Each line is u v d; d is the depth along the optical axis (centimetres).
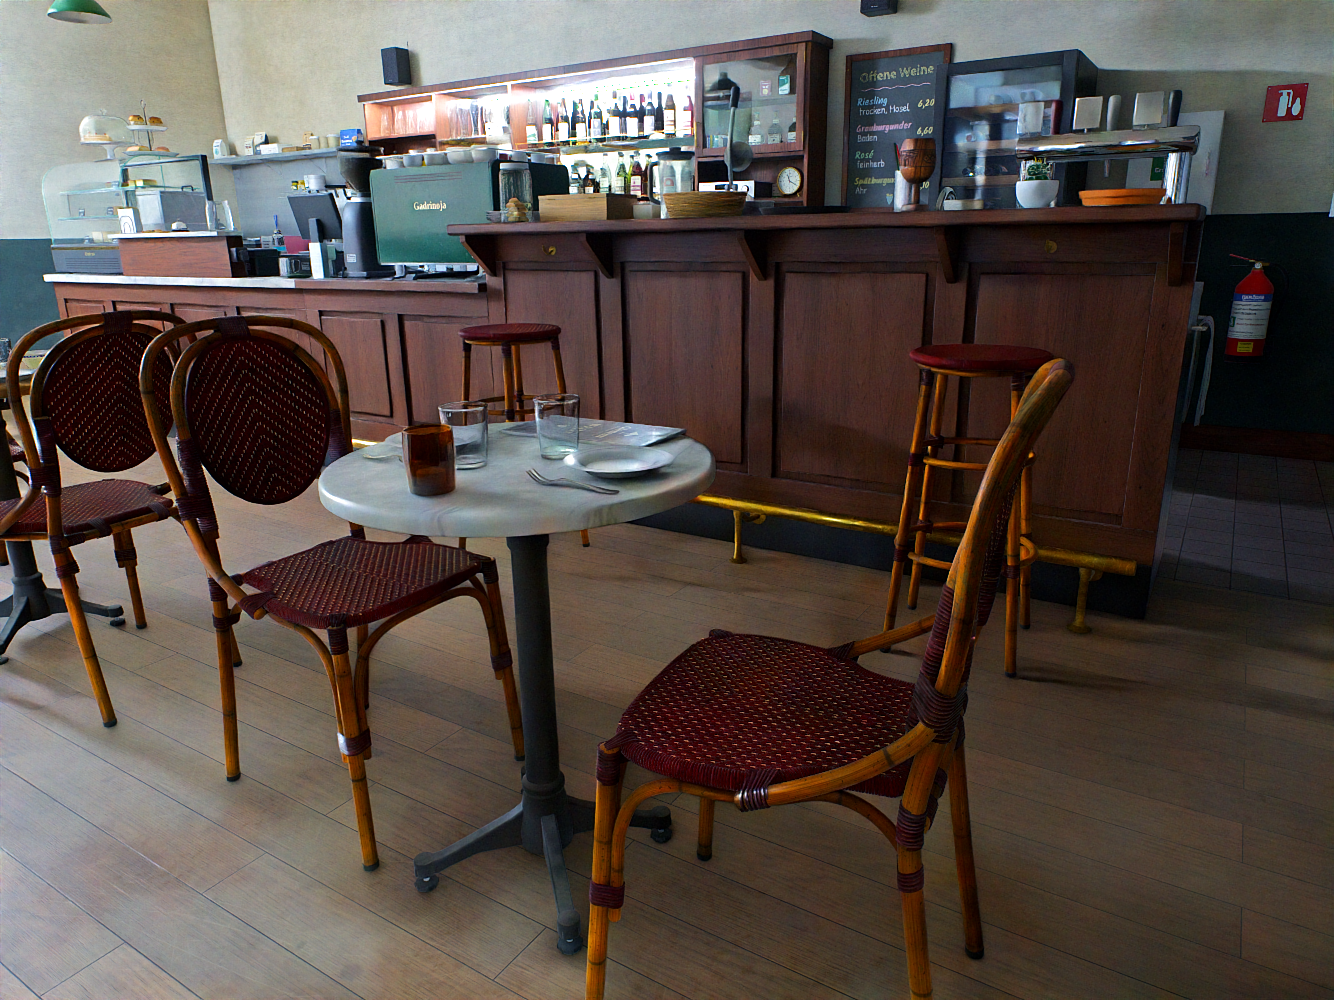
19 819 172.1
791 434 297.7
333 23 685.0
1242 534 319.6
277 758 191.0
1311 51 382.9
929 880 151.9
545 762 149.7
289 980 133.6
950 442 239.8
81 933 143.4
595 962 119.2
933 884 151.0
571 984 132.0
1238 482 384.3
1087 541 254.7
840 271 276.1
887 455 281.4
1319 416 413.2
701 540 322.7
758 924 142.9
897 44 471.4
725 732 113.7
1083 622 245.1
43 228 677.1
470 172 356.5
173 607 271.1
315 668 230.9
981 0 445.3
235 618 171.2
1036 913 144.2
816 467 295.8
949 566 218.7
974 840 161.7
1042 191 227.2
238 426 172.5
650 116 548.7
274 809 173.9
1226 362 411.9
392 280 381.2
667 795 176.2
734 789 104.0
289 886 153.0
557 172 383.7
